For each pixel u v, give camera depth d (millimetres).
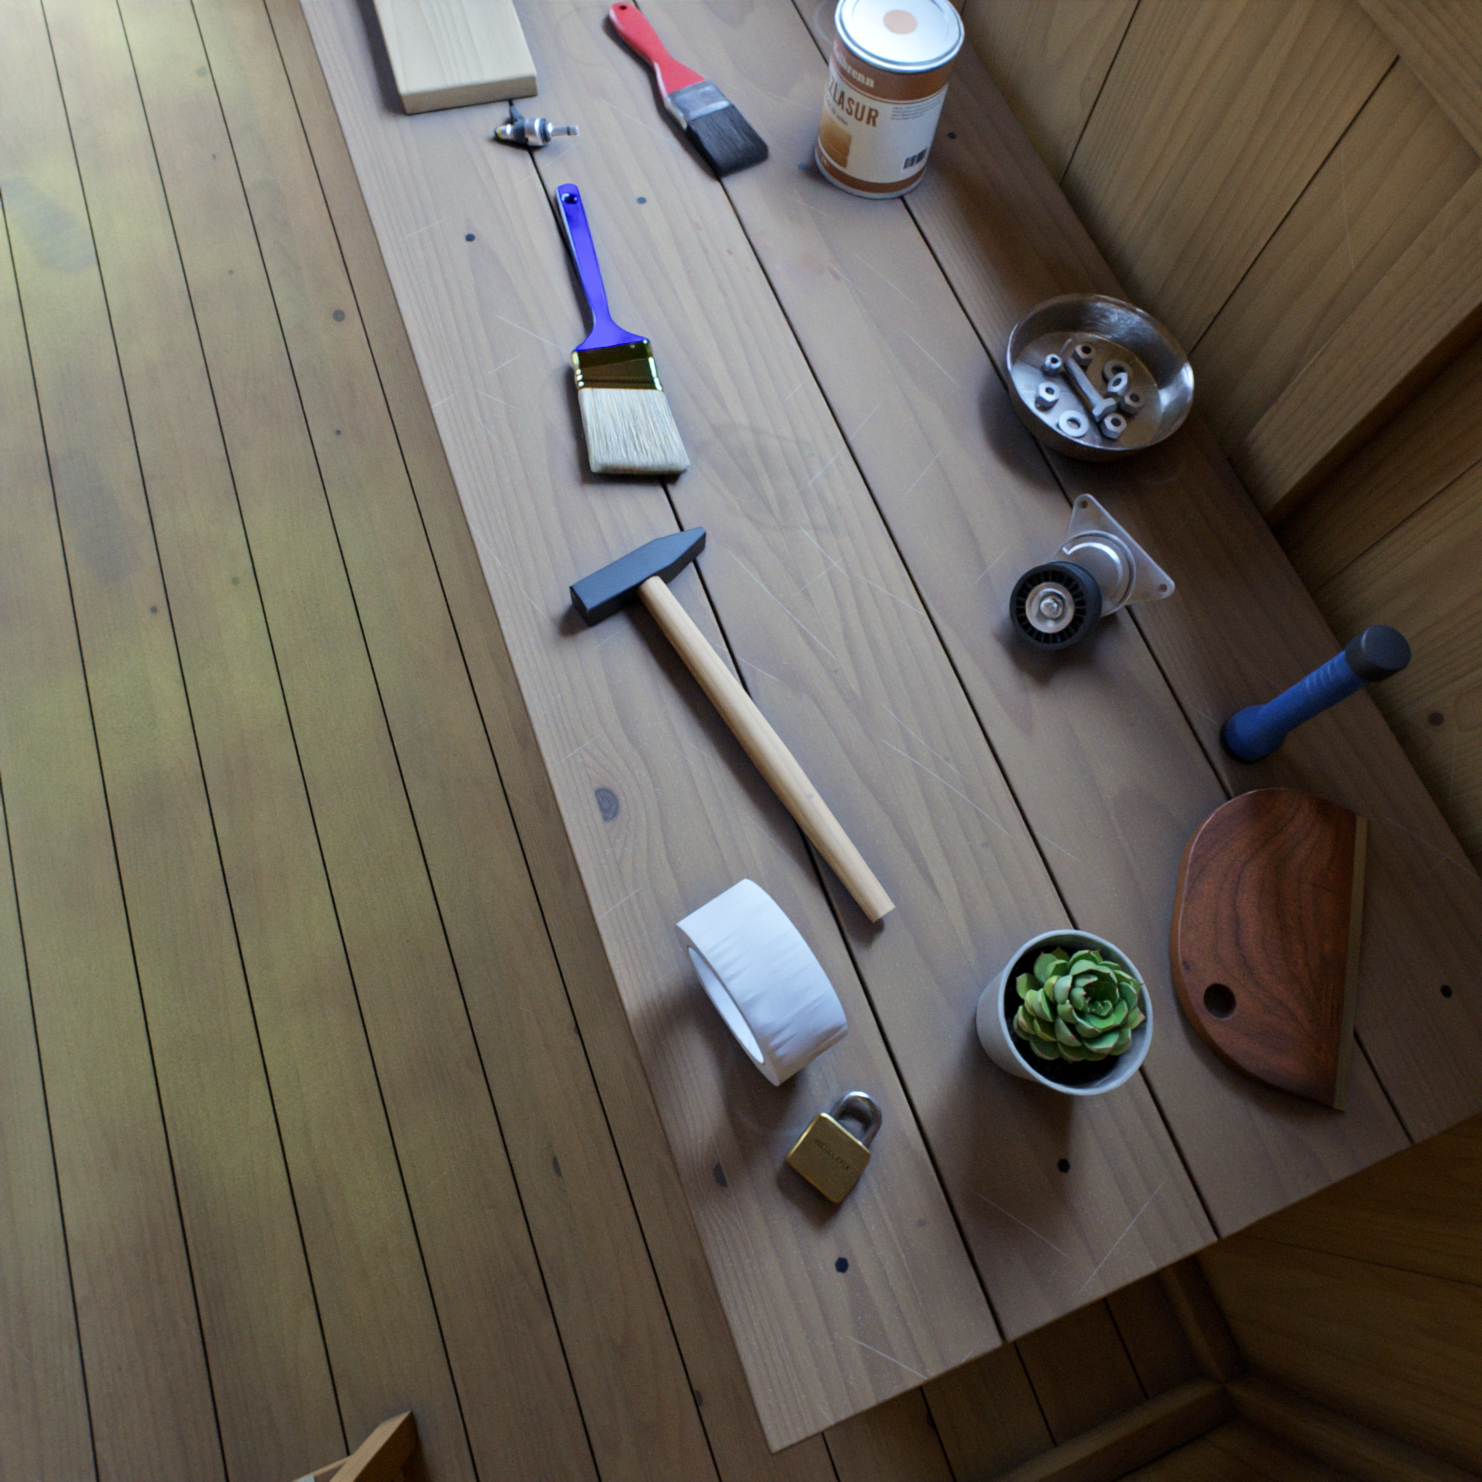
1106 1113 611
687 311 798
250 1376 1269
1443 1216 879
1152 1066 623
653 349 783
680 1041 607
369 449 1752
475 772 1567
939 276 832
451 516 1719
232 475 1724
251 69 2042
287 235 1902
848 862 631
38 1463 1223
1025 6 913
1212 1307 1327
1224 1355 1309
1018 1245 582
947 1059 615
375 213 809
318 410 1772
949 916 646
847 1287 567
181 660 1593
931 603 724
